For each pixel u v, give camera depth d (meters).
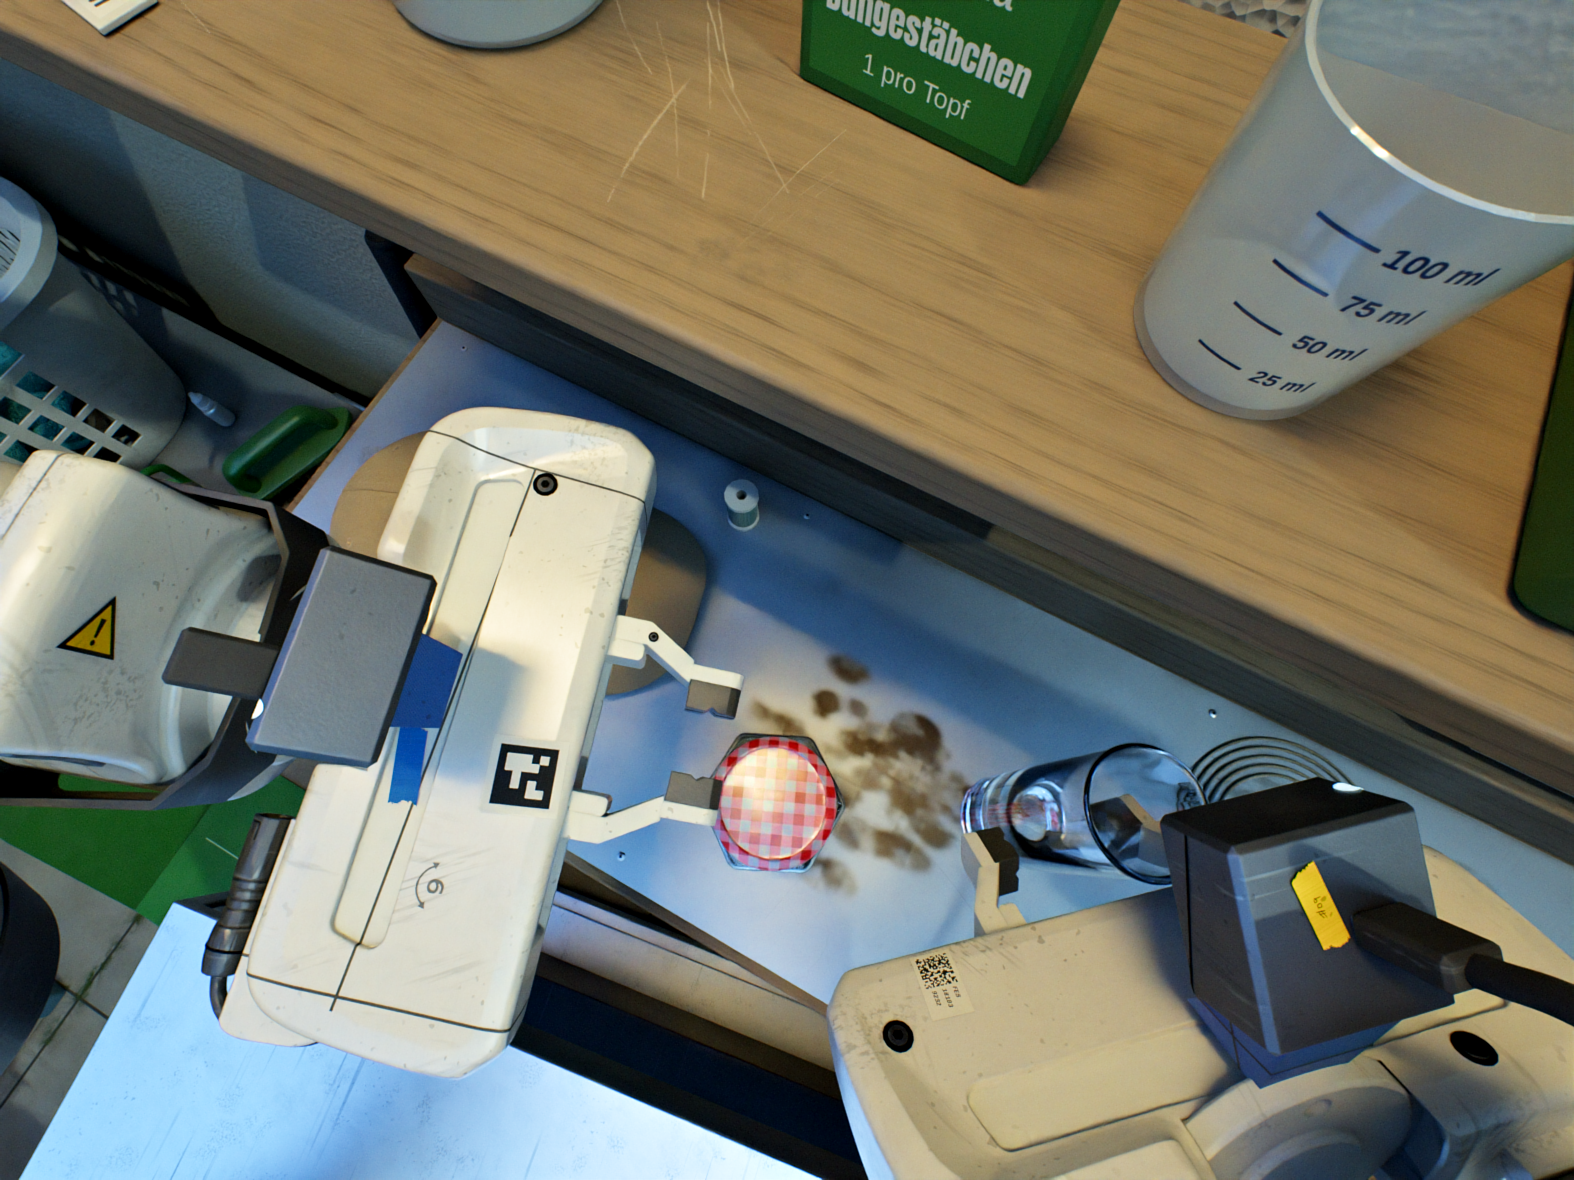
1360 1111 0.157
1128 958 0.195
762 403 0.171
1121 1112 0.165
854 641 0.518
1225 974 0.142
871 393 0.159
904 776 0.489
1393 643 0.141
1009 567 0.492
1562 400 0.152
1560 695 0.138
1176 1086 0.168
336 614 0.139
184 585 0.173
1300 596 0.144
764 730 0.499
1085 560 0.162
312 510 0.549
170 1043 0.551
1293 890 0.134
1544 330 0.164
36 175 0.965
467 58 0.190
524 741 0.208
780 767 0.393
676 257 0.170
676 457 0.563
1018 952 0.201
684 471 0.560
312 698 0.135
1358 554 0.147
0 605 0.136
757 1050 0.978
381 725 0.141
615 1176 0.525
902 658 0.514
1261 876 0.134
